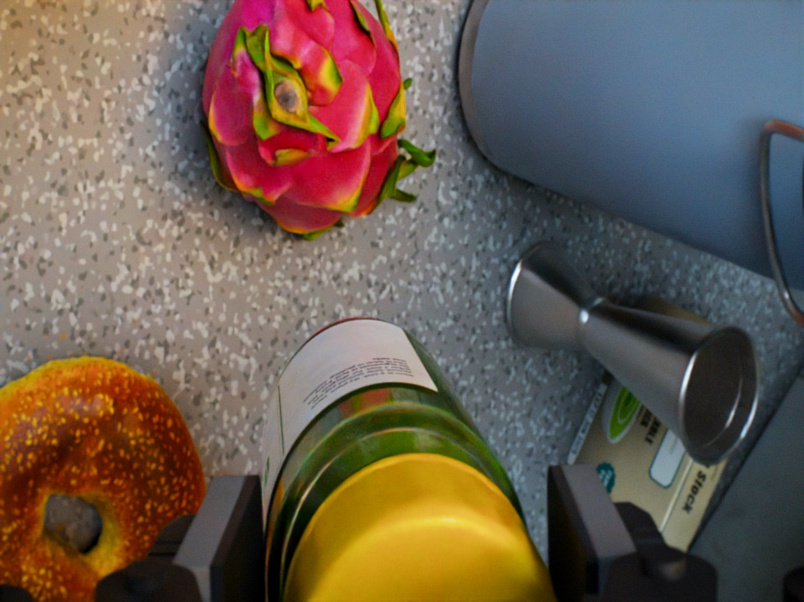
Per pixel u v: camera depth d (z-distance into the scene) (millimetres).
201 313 453
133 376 425
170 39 431
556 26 427
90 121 421
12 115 407
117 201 430
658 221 393
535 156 448
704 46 358
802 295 623
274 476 185
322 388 193
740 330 427
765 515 589
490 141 478
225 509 152
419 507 140
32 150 412
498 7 465
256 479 165
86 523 442
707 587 118
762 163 322
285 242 466
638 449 521
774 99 327
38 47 408
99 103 422
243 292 461
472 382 522
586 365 554
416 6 480
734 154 340
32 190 414
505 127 459
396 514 140
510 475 541
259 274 463
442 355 512
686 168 361
